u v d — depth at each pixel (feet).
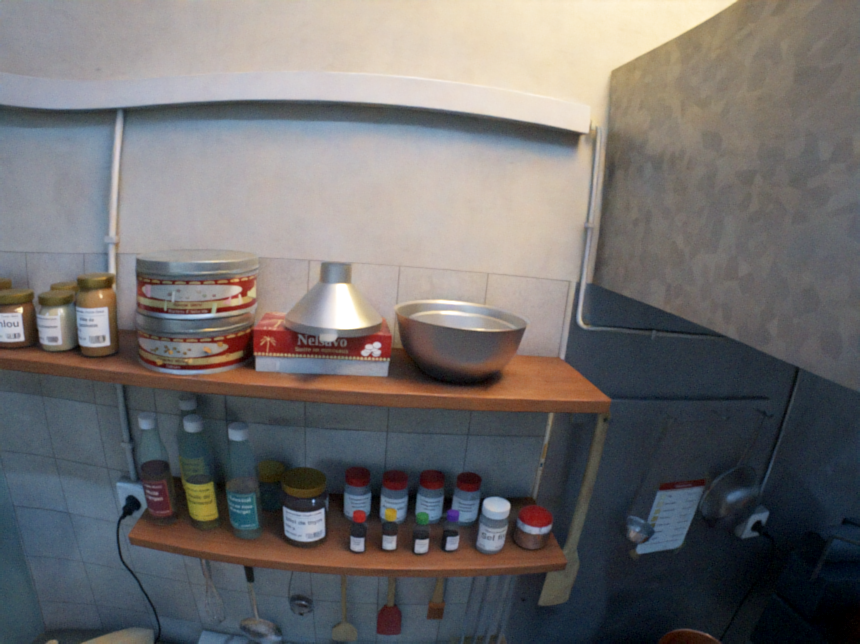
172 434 2.706
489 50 2.362
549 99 2.354
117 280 2.432
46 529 2.795
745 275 1.439
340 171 2.463
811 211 1.119
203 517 2.289
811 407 3.241
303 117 2.364
